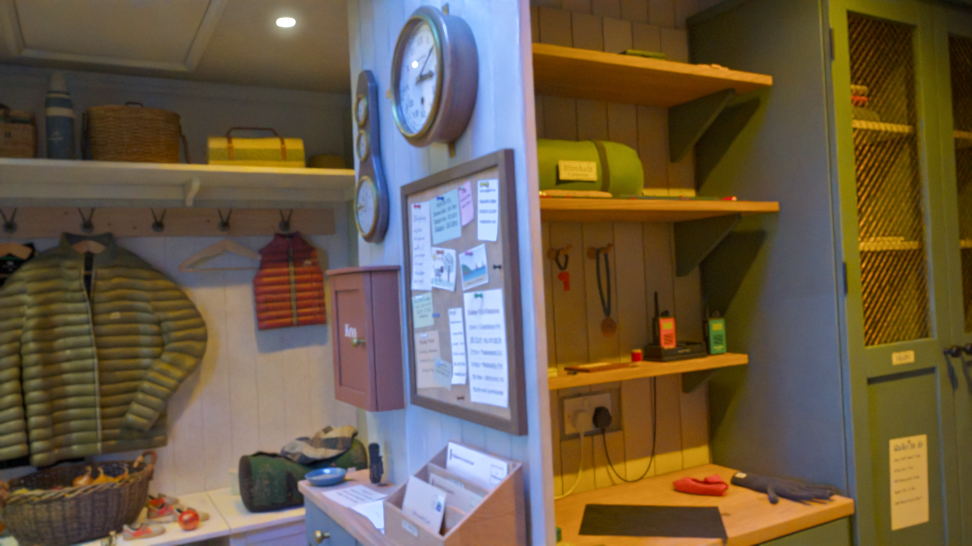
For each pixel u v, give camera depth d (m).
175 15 2.607
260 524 2.890
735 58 1.891
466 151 1.423
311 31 2.830
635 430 1.883
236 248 3.463
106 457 3.202
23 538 2.673
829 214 1.673
